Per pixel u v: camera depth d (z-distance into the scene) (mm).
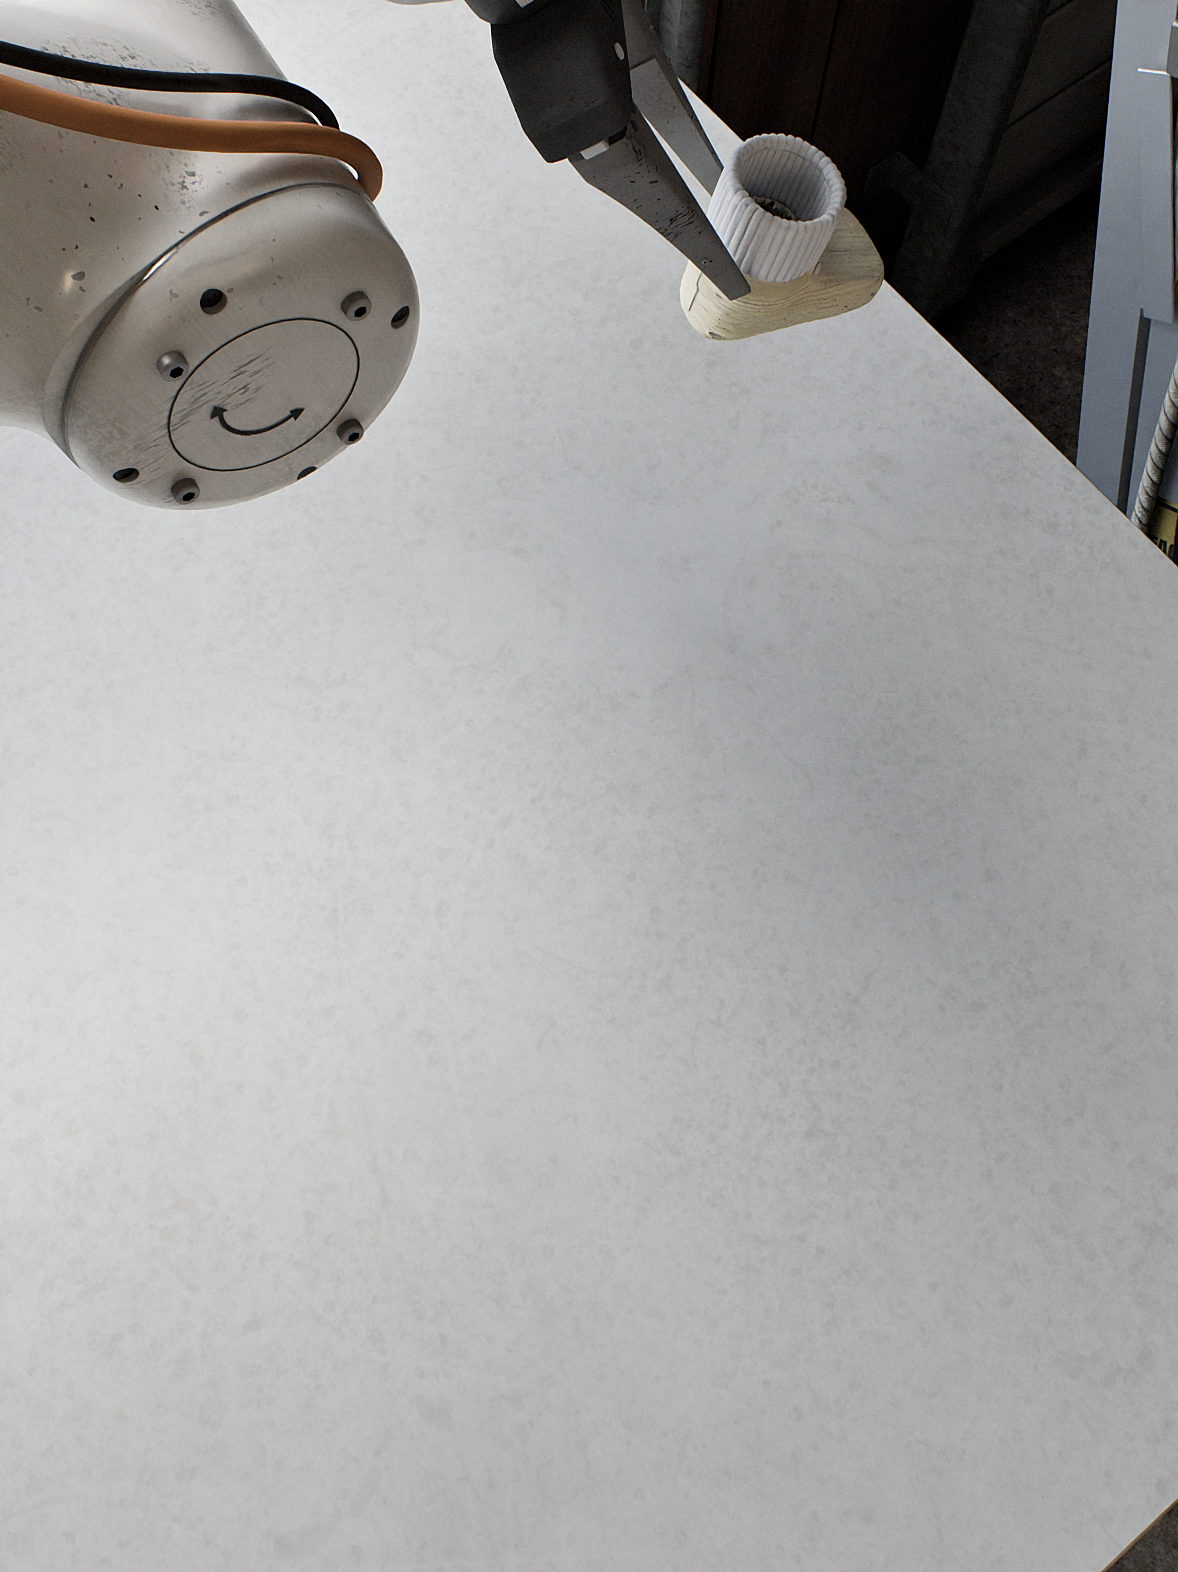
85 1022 723
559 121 541
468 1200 697
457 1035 724
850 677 795
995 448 848
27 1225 689
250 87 372
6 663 789
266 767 771
